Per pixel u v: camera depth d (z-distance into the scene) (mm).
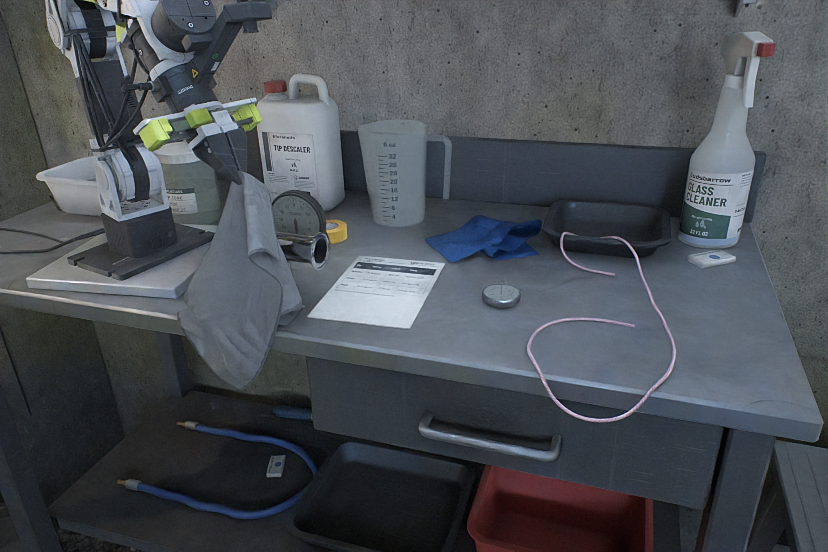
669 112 1088
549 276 932
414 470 1386
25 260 1033
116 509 1326
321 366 835
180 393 1655
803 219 1095
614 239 959
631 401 689
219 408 1617
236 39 1281
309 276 953
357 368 817
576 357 741
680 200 1111
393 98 1230
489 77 1157
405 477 1377
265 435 1495
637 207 1084
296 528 1224
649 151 1093
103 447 1863
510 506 1274
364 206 1223
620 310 837
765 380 693
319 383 849
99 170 922
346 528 1258
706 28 1020
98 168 922
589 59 1092
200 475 1406
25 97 1500
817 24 975
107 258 968
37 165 1549
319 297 892
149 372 1791
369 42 1199
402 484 1358
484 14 1114
